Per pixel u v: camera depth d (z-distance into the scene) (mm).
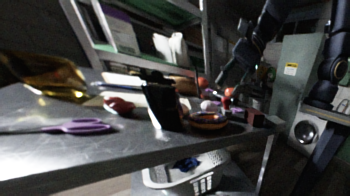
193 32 1976
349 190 1399
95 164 146
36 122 176
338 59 327
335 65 332
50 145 150
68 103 240
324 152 473
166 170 761
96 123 202
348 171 1806
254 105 2412
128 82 462
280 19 291
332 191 1305
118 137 192
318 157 494
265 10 284
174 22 1080
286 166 1501
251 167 1311
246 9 2457
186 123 295
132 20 1446
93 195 714
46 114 196
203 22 730
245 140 351
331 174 1607
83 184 147
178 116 253
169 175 735
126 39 593
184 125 283
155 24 1848
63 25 1368
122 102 244
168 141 216
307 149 1799
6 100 201
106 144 174
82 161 142
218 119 300
